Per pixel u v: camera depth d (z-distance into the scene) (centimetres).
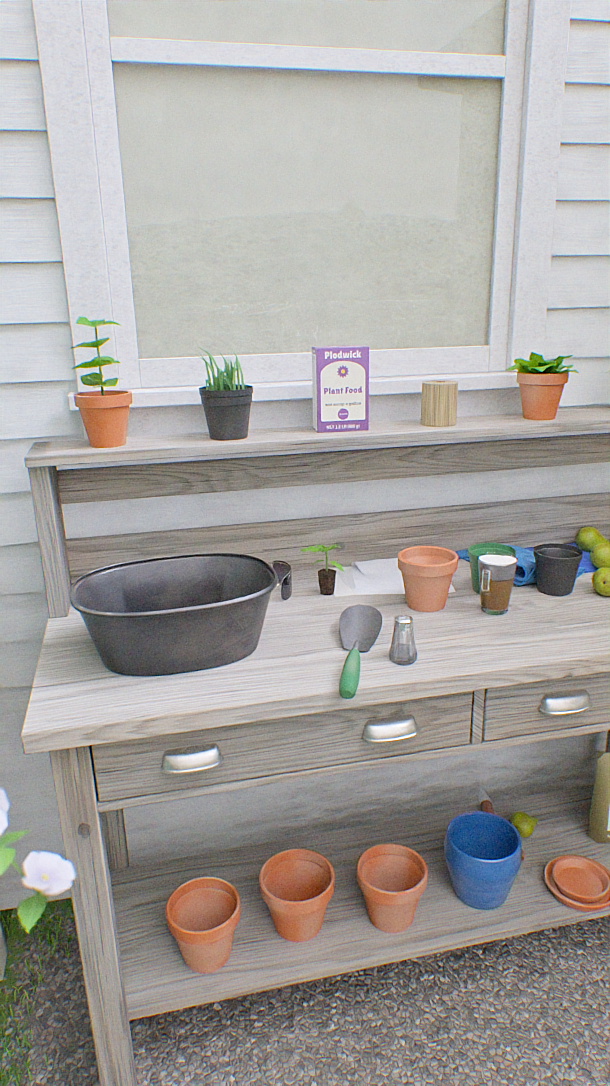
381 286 166.3
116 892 169.9
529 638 135.5
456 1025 158.8
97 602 135.8
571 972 170.5
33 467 139.0
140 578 141.6
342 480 167.3
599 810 178.9
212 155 150.6
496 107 160.1
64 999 166.8
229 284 158.9
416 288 168.2
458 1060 151.6
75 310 149.8
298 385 161.7
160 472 157.5
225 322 161.1
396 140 157.6
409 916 156.3
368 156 157.3
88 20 137.2
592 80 160.1
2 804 60.3
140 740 117.4
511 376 172.3
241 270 158.6
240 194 154.0
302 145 153.8
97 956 127.9
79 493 155.0
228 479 161.3
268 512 173.8
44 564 145.1
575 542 186.6
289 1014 162.1
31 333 151.1
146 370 158.6
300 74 149.6
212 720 115.4
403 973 171.3
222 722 115.9
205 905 156.2
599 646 131.9
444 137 159.6
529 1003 163.3
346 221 160.4
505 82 157.1
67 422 157.5
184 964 151.1
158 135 147.3
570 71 158.7
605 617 143.5
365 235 162.1
